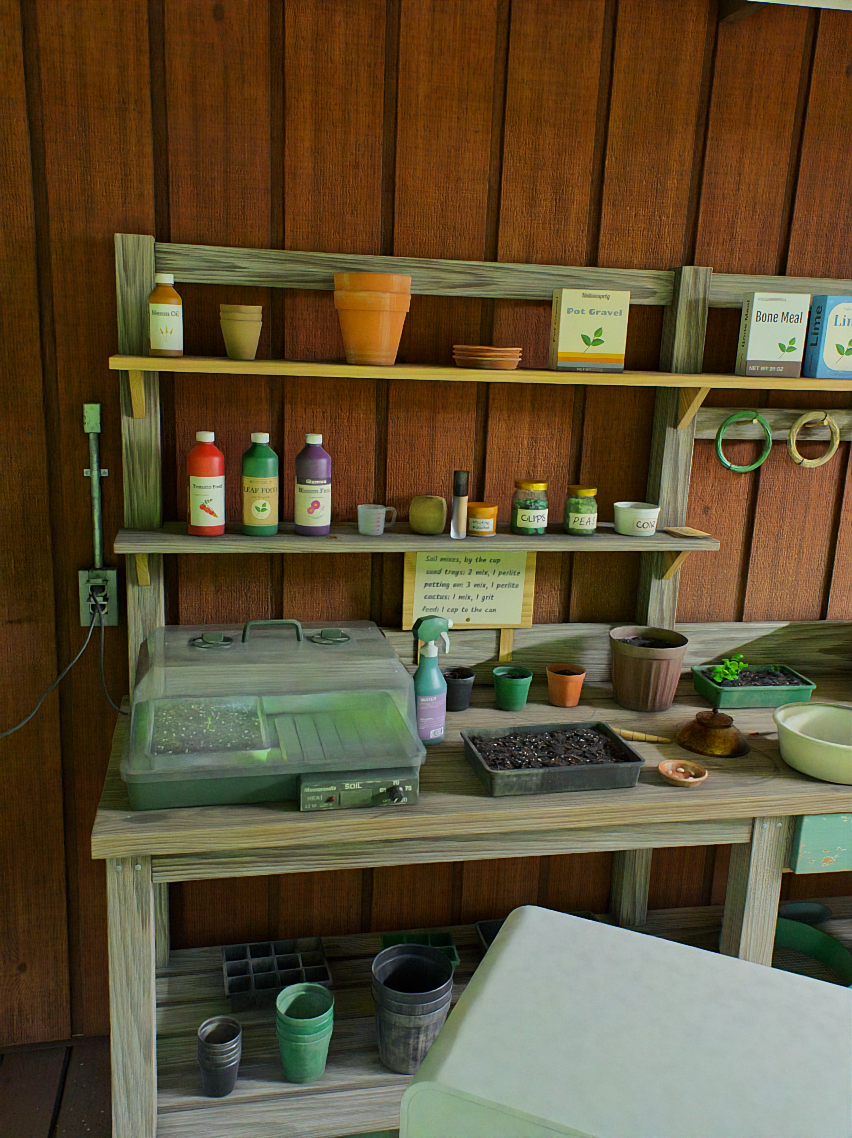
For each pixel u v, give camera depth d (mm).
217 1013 2146
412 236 2111
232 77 1973
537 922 1389
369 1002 2198
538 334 2214
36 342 2016
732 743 2011
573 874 2562
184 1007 2161
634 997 1244
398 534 2093
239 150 2006
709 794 1835
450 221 2119
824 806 1867
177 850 1634
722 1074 1124
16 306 1994
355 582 2265
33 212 1962
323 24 1984
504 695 2179
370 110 2037
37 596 2134
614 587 2395
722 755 1999
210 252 1982
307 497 2015
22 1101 2221
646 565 2331
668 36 2119
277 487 2018
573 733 1962
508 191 2128
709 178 2207
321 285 2038
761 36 2158
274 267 2012
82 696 2203
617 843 1839
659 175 2184
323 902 2440
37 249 1986
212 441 1980
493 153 2114
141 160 1976
